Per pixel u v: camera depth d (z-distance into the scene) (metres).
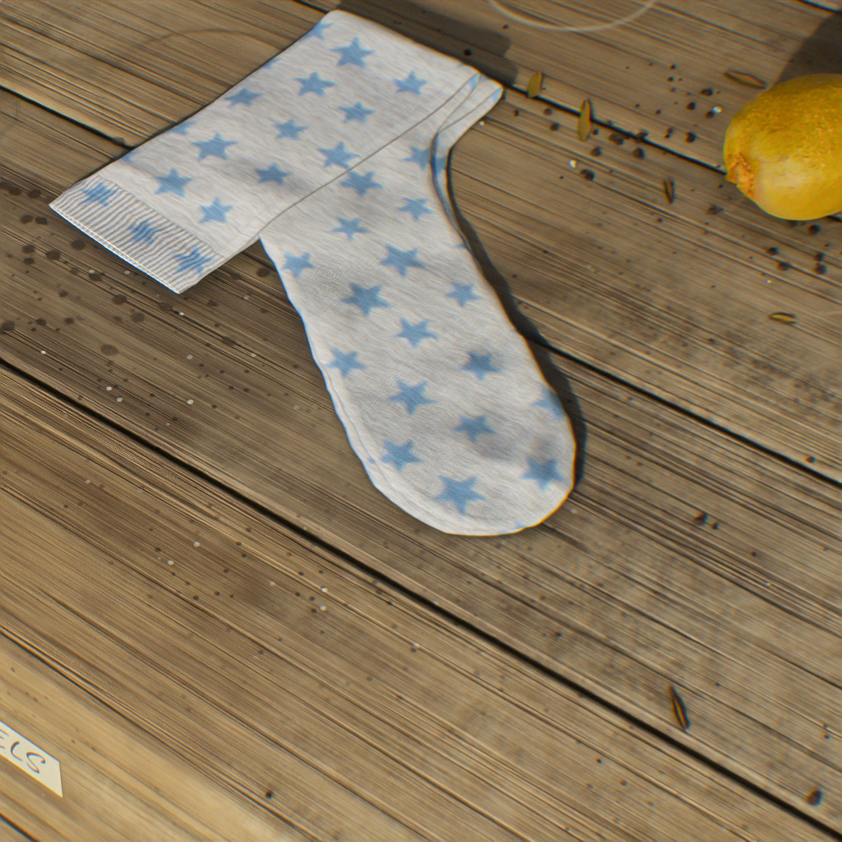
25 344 0.633
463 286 0.633
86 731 0.537
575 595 0.548
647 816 0.497
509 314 0.629
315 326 0.623
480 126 0.697
